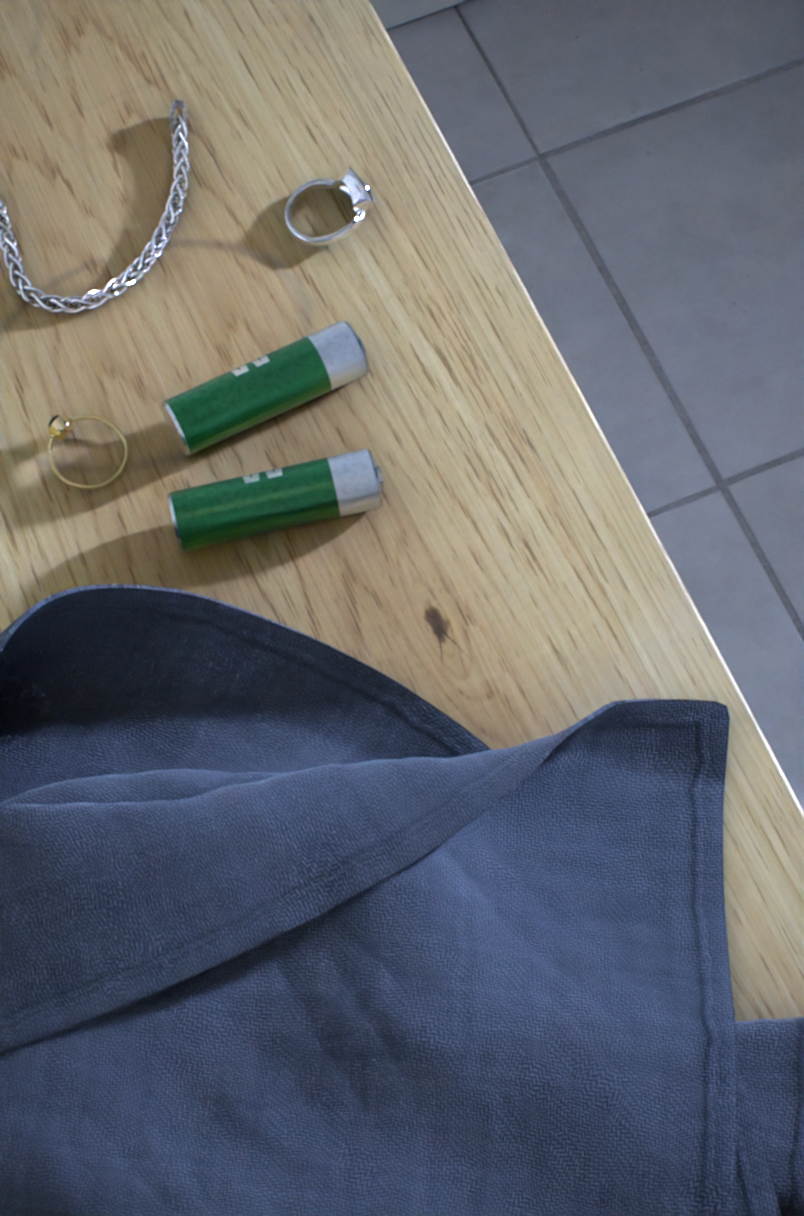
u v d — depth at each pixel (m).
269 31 0.790
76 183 0.771
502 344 0.745
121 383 0.744
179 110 0.780
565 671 0.705
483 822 0.680
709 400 1.748
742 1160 0.637
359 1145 0.634
